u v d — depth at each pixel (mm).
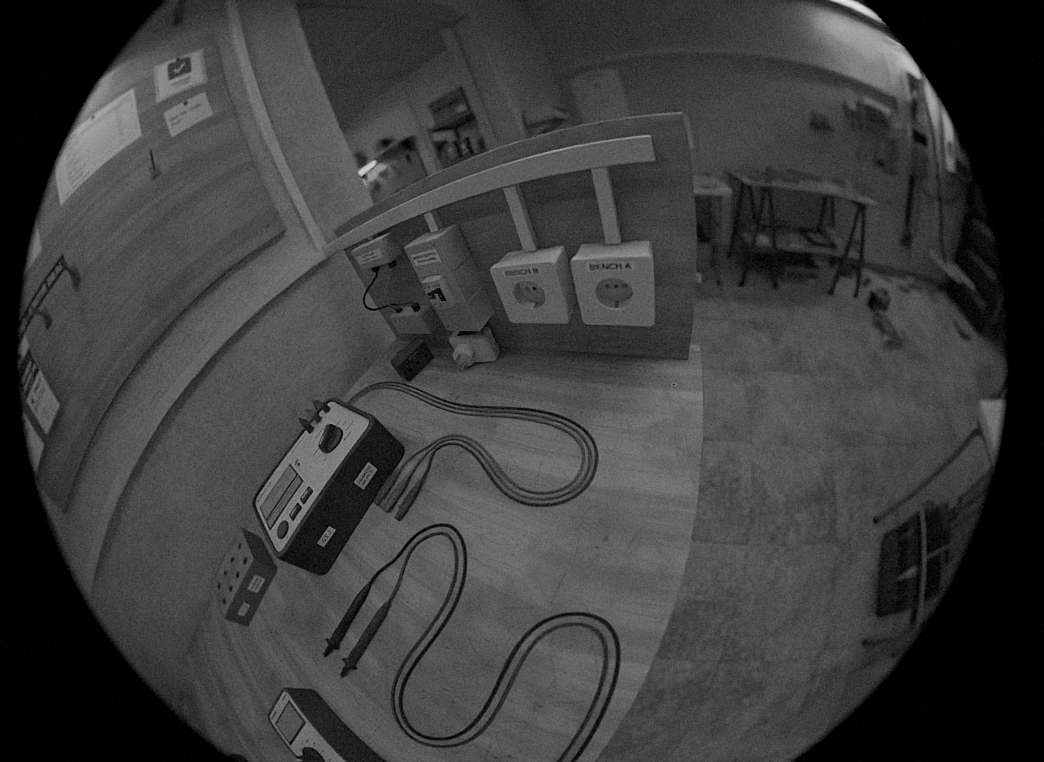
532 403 373
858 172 724
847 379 782
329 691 102
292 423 470
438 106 1788
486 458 324
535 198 283
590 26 1128
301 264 457
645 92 1413
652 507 221
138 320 168
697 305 1649
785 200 1387
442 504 293
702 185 1400
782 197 1389
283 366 454
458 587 211
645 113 1546
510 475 300
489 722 90
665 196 220
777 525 598
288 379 465
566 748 58
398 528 279
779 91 800
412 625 182
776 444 822
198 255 263
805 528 517
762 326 1302
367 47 1062
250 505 357
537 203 286
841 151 744
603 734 64
